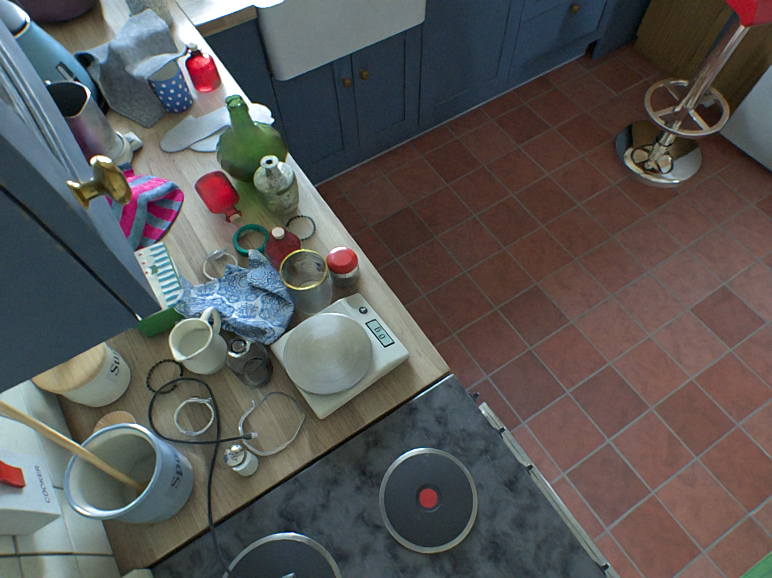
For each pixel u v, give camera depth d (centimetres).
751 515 169.0
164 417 90.7
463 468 86.4
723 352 194.9
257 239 108.1
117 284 37.9
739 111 228.3
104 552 78.4
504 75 237.4
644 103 216.4
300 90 180.8
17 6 109.7
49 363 40.0
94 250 34.4
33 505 61.8
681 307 203.5
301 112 188.4
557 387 188.3
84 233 33.0
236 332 95.3
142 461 86.3
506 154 240.6
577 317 201.7
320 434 89.3
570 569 80.0
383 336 94.9
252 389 93.0
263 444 88.5
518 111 253.3
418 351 96.4
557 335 197.9
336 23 162.2
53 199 30.1
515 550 81.2
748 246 216.9
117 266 36.6
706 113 252.4
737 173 235.0
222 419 90.5
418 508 83.2
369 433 89.5
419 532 81.6
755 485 173.1
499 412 184.0
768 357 193.9
